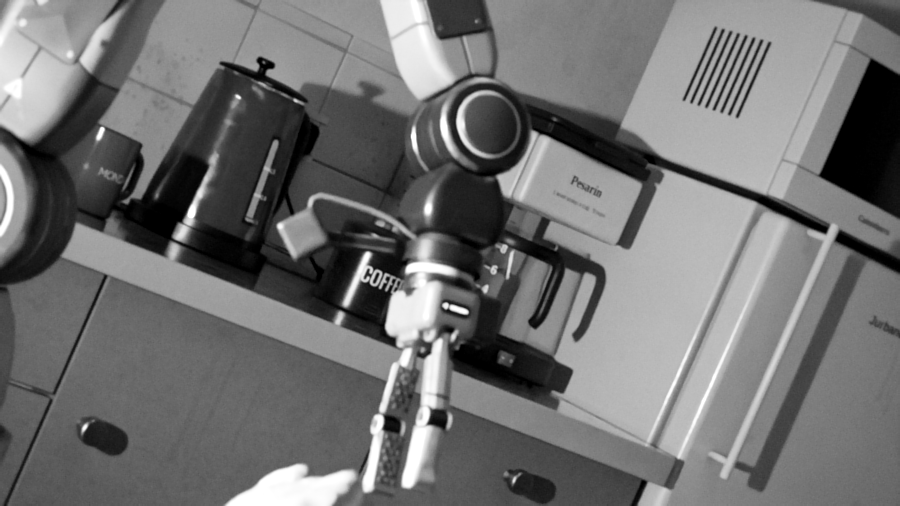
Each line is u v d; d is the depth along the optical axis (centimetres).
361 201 329.2
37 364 243.4
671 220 306.4
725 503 296.8
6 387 142.4
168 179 282.8
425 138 137.3
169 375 252.2
